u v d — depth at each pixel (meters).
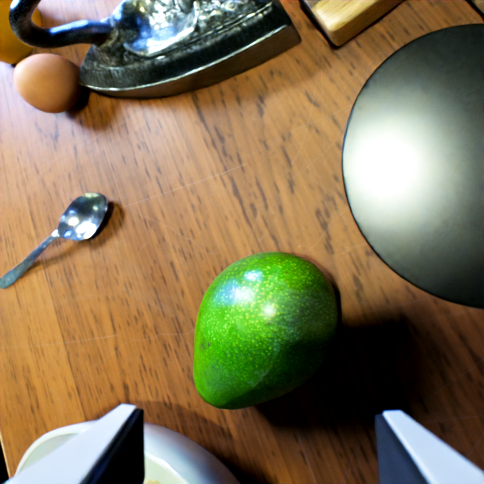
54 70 0.258
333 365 0.152
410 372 0.133
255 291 0.134
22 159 0.312
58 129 0.296
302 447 0.147
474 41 0.104
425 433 0.053
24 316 0.269
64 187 0.278
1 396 0.262
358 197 0.115
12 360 0.265
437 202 0.101
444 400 0.122
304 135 0.192
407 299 0.143
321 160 0.183
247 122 0.212
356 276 0.158
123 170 0.252
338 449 0.138
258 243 0.190
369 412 0.137
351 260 0.162
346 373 0.147
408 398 0.130
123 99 0.267
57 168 0.287
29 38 0.207
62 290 0.255
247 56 0.204
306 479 0.141
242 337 0.129
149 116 0.252
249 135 0.210
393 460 0.052
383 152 0.114
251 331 0.128
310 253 0.174
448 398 0.122
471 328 0.125
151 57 0.220
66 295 0.252
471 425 0.114
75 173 0.276
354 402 0.141
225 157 0.215
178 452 0.136
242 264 0.150
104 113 0.274
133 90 0.240
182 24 0.213
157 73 0.223
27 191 0.300
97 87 0.257
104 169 0.262
